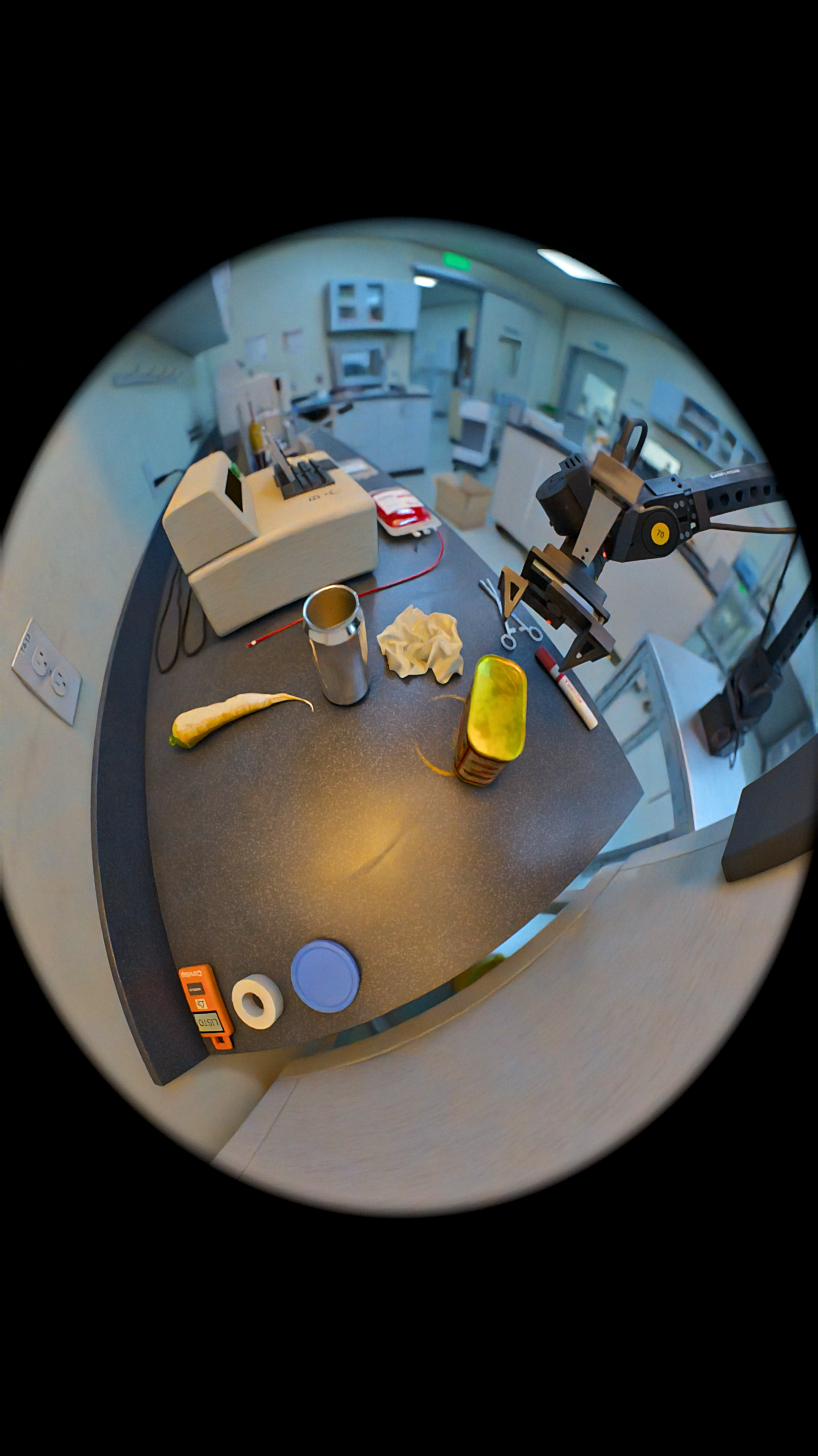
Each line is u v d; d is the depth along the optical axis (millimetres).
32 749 102
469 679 377
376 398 1787
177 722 294
